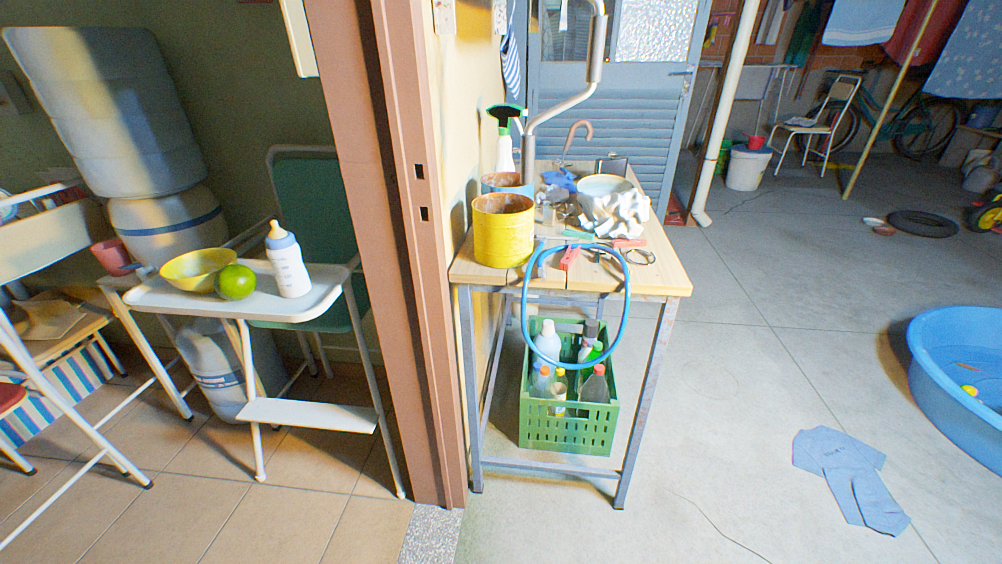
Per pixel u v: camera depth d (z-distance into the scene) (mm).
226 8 1013
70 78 876
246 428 1456
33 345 1151
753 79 4112
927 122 4524
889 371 1678
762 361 1734
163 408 1538
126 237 1083
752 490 1246
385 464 1330
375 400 1104
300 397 1580
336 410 1131
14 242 1008
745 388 1603
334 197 1125
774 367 1702
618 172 1235
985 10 2671
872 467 1304
